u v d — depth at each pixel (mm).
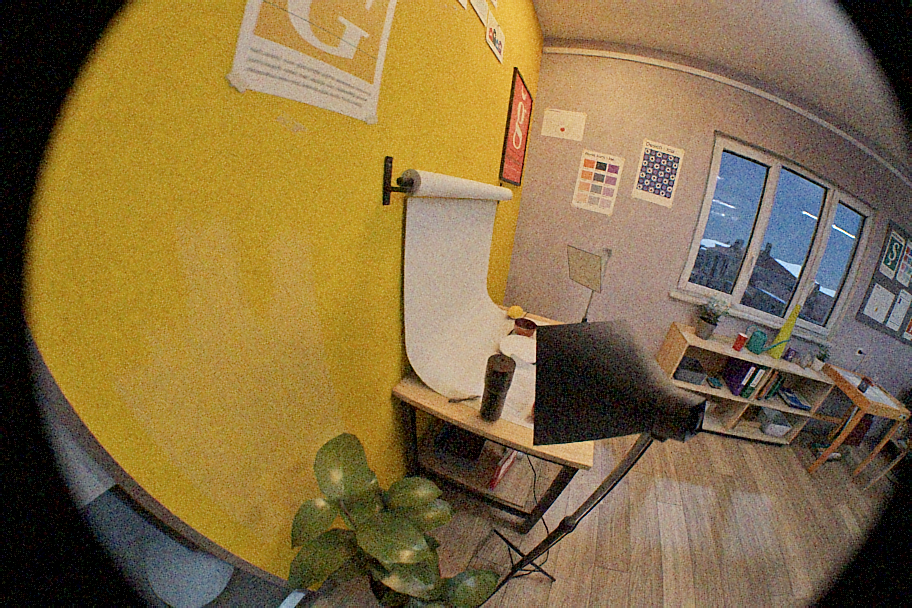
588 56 1289
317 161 371
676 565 671
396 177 582
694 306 1560
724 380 1483
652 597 560
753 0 394
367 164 483
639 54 1155
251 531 312
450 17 512
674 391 293
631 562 736
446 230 873
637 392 309
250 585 428
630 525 917
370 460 760
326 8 245
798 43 427
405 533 313
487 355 1060
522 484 987
